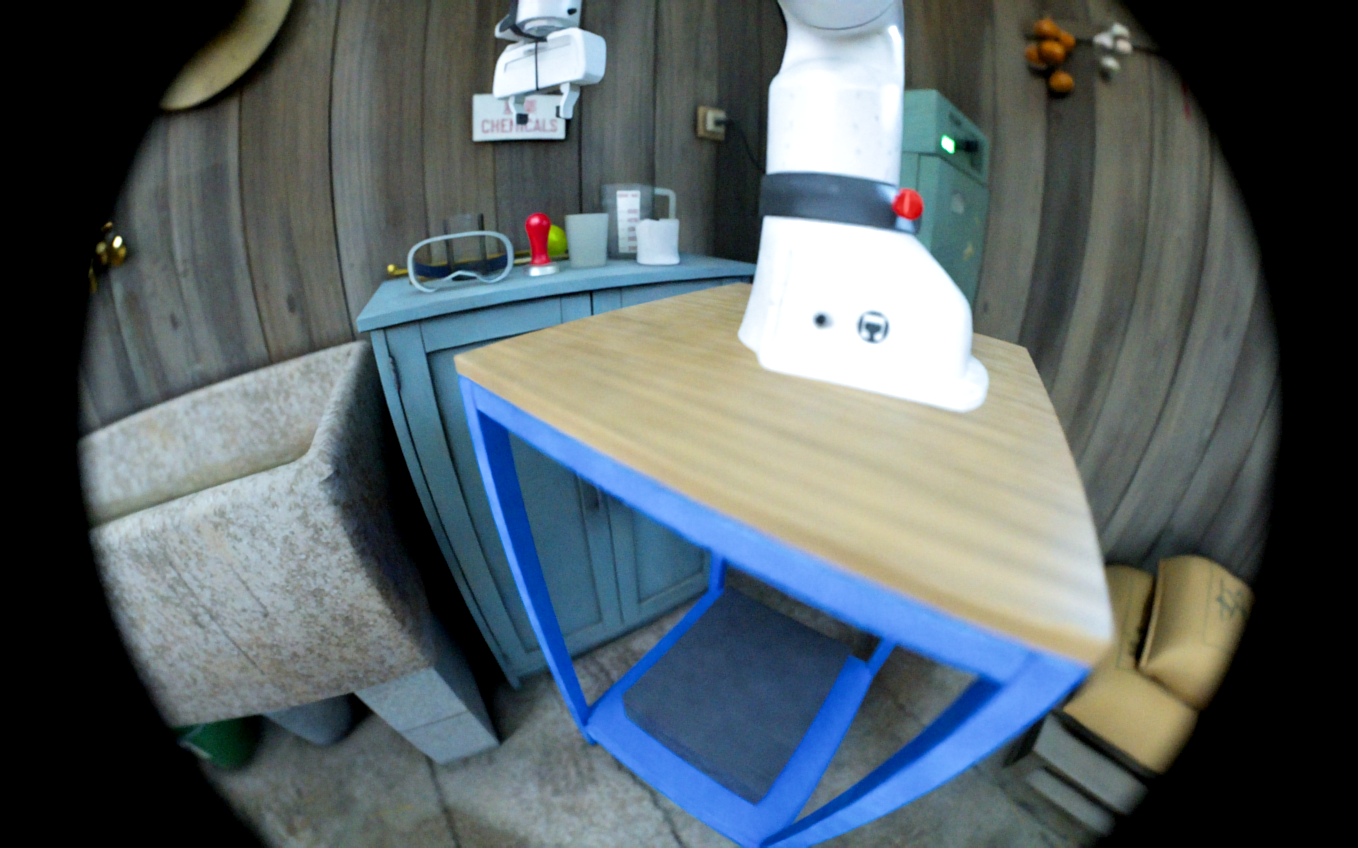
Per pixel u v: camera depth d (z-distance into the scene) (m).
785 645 0.672
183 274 0.386
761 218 0.314
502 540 0.400
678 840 0.499
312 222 0.543
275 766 0.404
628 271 0.577
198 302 0.428
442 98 0.588
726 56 0.871
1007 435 0.205
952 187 0.768
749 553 0.172
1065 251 0.816
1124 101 0.476
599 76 0.410
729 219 1.101
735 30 0.845
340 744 0.532
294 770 0.422
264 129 0.397
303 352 0.621
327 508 0.308
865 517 0.148
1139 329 0.674
